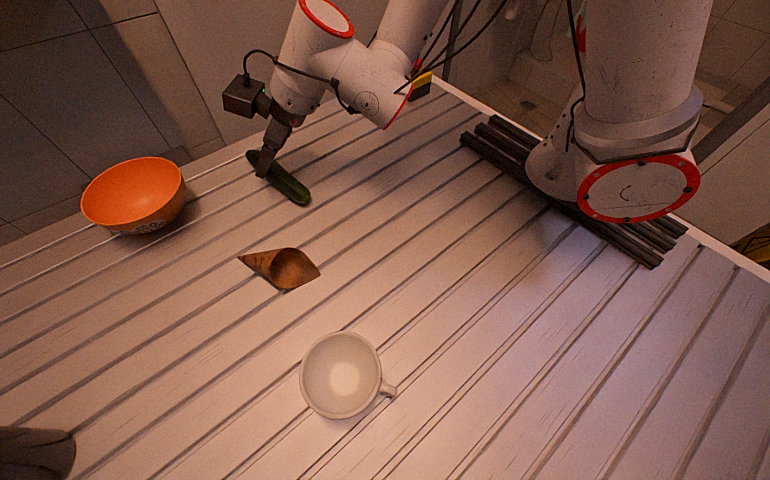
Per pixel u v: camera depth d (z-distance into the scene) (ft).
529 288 1.644
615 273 1.695
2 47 2.346
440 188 2.092
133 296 1.609
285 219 1.891
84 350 1.457
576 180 1.356
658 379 1.398
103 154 3.211
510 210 1.938
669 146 1.082
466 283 1.658
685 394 1.364
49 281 1.654
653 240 1.760
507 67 6.829
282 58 1.430
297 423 1.331
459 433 1.280
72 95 2.765
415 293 1.625
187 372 1.406
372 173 2.115
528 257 1.749
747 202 2.716
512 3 4.772
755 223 2.745
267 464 1.220
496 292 1.630
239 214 1.911
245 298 1.605
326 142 2.289
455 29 4.384
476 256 1.752
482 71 6.354
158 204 1.927
